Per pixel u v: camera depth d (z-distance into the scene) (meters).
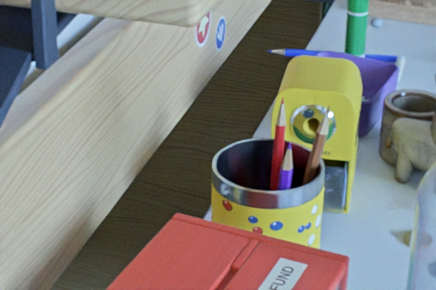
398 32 1.169
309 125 0.799
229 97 1.461
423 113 0.863
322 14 1.412
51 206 0.609
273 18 1.385
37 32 0.338
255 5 1.015
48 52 0.342
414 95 0.904
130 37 0.694
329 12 1.223
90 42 0.666
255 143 0.725
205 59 0.875
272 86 1.433
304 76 0.797
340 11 1.226
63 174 0.620
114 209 1.615
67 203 0.632
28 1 0.352
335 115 0.782
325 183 0.856
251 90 1.445
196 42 0.842
